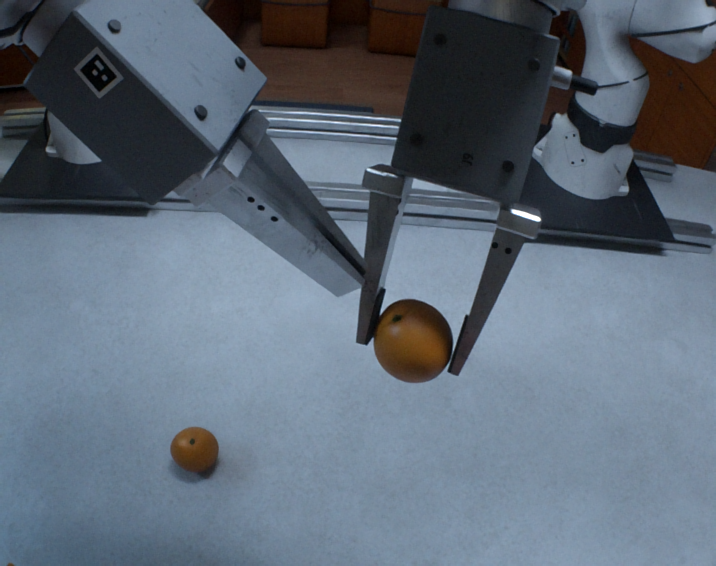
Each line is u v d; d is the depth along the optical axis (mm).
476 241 844
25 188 776
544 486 590
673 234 854
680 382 698
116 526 515
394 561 525
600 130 787
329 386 658
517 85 253
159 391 629
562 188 882
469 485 587
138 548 503
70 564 477
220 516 540
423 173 279
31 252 751
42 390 608
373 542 537
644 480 597
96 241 777
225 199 255
